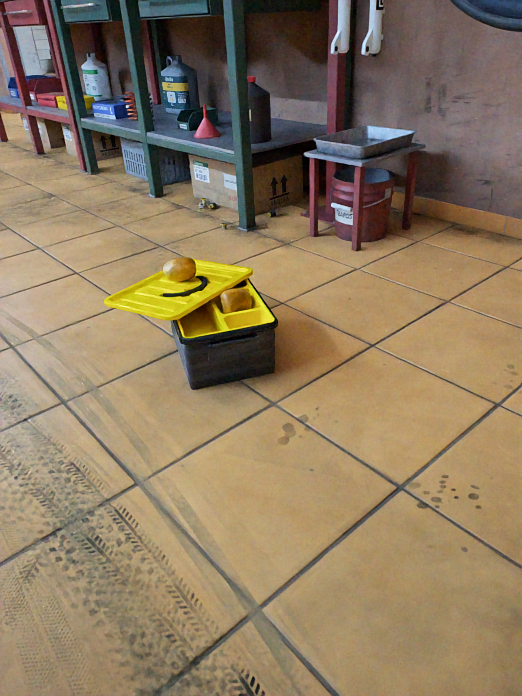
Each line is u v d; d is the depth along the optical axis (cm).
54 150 366.9
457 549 83.9
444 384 120.6
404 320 146.0
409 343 136.0
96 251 200.7
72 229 223.5
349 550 84.7
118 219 232.2
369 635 73.1
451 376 123.1
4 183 295.0
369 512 91.0
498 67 176.3
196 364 118.8
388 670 69.1
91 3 227.3
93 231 220.2
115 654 72.4
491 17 114.3
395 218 217.1
